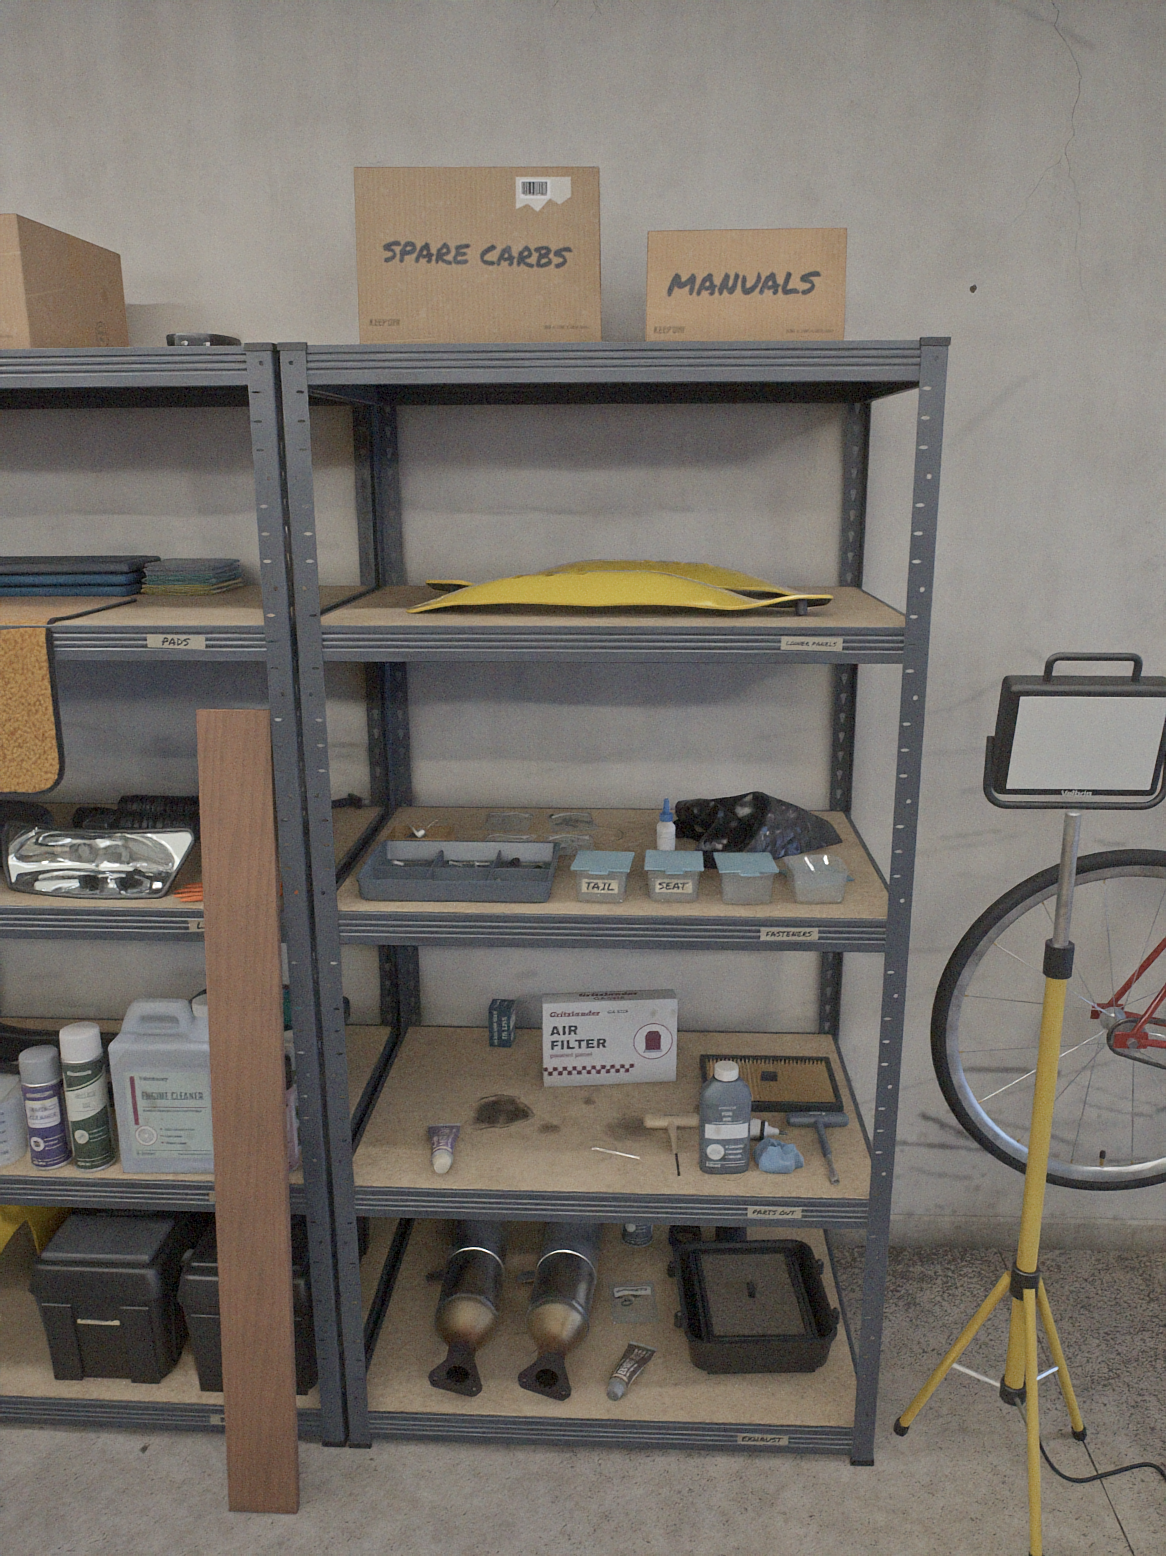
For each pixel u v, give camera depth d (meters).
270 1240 1.874
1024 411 2.174
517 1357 2.184
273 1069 1.839
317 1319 2.007
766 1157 1.985
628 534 2.263
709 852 2.092
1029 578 2.247
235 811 1.793
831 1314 2.169
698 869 1.832
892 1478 2.000
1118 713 1.643
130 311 2.206
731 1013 2.493
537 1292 2.209
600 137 2.096
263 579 1.704
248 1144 1.856
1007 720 1.661
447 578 2.299
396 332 1.776
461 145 2.110
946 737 2.329
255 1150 1.857
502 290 1.765
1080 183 2.076
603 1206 1.931
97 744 2.415
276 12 2.071
